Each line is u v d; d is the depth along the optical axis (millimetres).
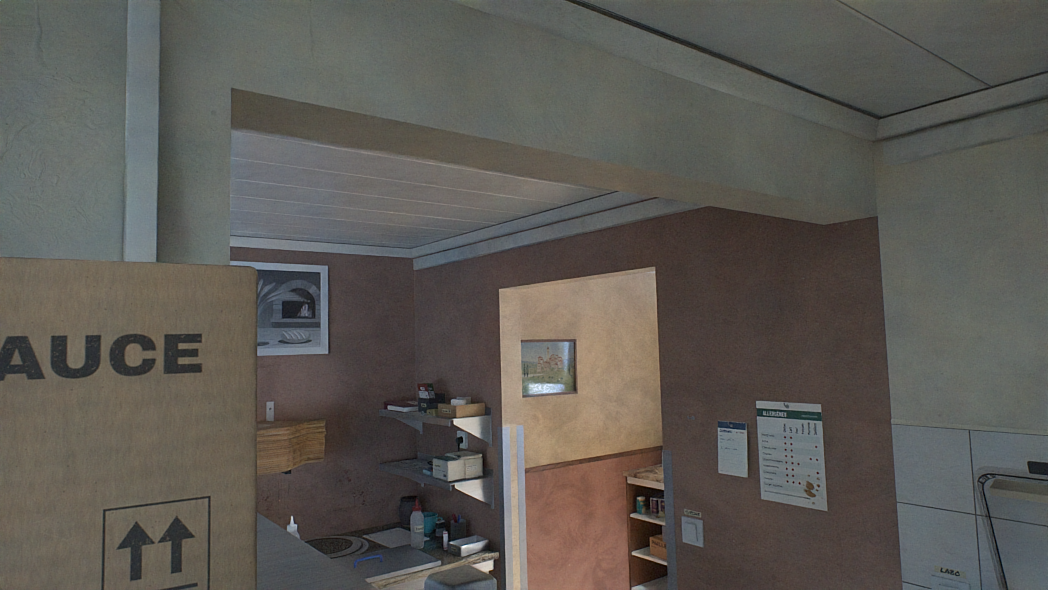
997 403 1568
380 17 938
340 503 3512
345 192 2438
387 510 3667
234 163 2023
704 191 1445
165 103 764
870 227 1812
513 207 2782
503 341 3186
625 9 1153
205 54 794
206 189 783
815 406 1918
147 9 735
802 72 1449
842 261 1871
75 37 715
